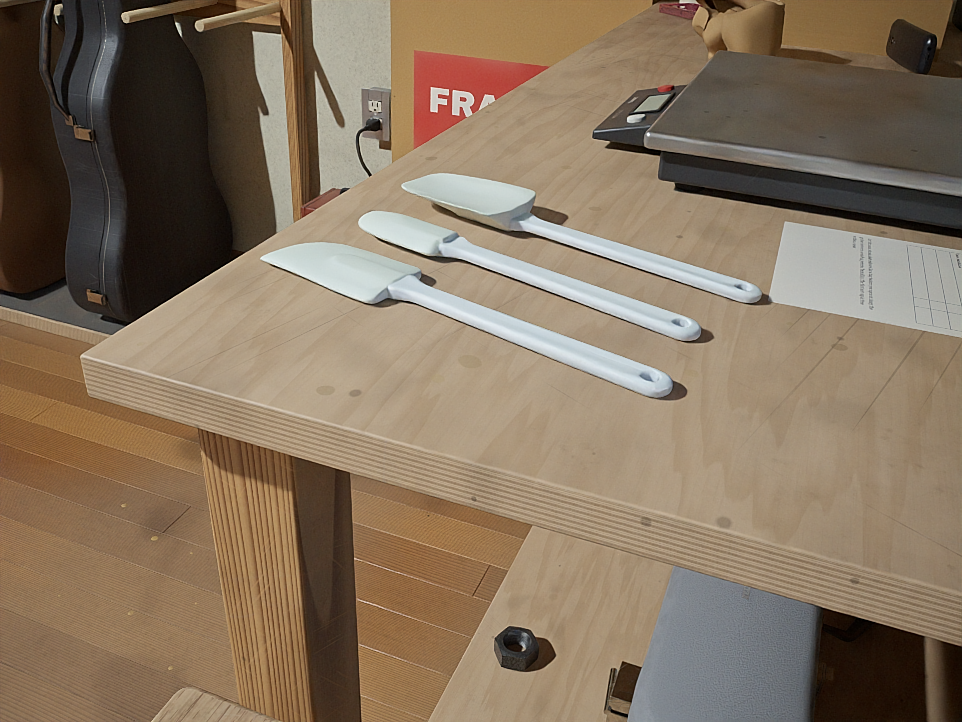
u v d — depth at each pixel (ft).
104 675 4.254
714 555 1.140
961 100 2.569
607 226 2.005
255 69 7.051
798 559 1.096
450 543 5.172
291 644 1.739
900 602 1.069
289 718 1.864
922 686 3.534
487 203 1.971
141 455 5.779
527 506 1.220
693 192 2.231
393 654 4.446
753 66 2.849
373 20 6.494
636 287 1.731
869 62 3.821
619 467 1.224
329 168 7.218
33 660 4.310
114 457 5.748
